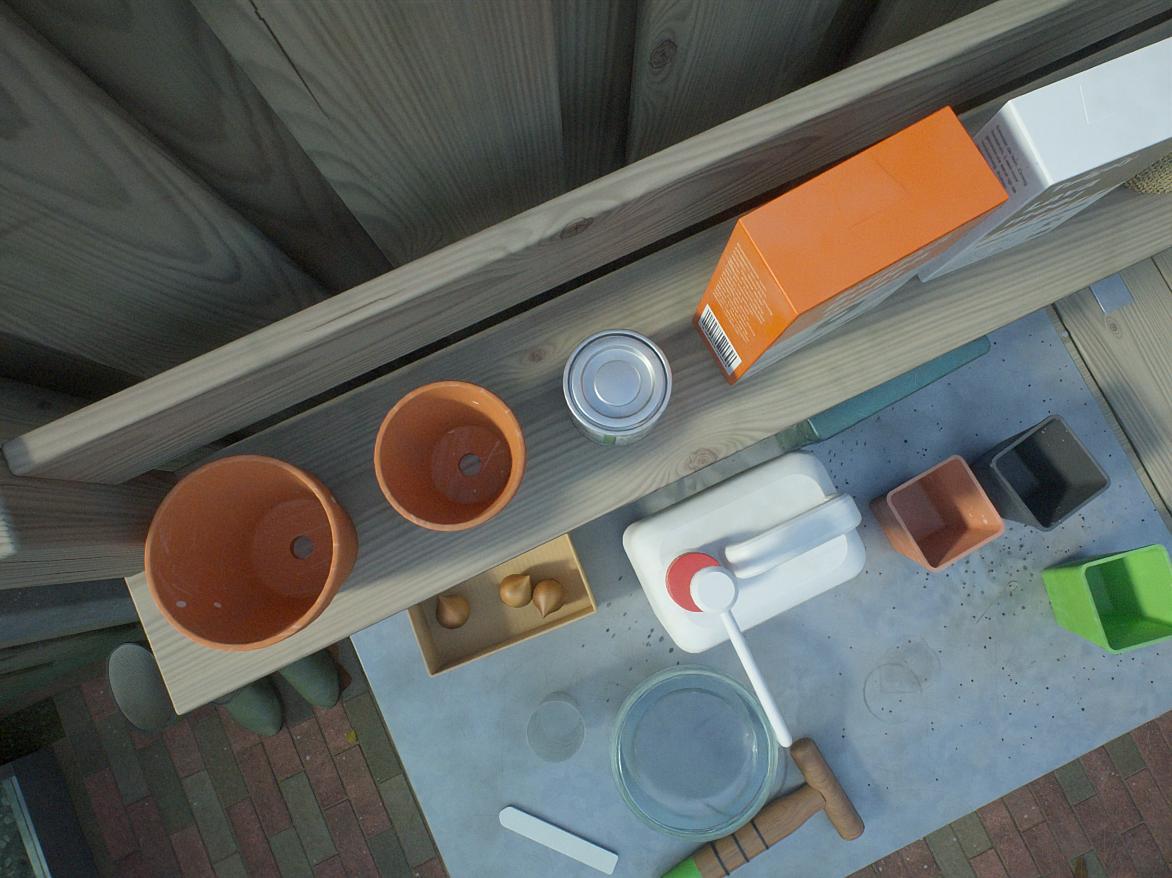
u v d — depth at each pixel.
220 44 0.305
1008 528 0.847
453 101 0.356
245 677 0.486
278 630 0.415
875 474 0.854
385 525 0.499
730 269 0.392
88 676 1.700
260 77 0.289
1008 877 1.645
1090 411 0.864
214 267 0.398
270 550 0.490
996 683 0.825
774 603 0.625
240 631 0.421
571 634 0.831
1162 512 0.850
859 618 0.834
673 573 0.594
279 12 0.265
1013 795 1.667
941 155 0.352
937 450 0.858
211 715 1.687
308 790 1.665
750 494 0.635
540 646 0.829
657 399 0.449
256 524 0.490
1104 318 0.879
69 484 0.392
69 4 0.261
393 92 0.331
